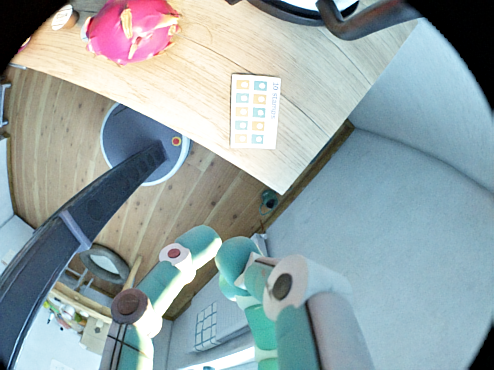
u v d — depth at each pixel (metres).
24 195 1.069
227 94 0.196
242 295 0.065
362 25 0.064
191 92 0.192
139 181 0.581
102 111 0.840
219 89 0.192
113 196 0.432
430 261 0.355
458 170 0.313
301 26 0.137
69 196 1.157
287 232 1.138
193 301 1.714
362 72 0.167
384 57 0.144
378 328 0.415
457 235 0.287
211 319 1.211
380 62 0.151
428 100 0.249
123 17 0.068
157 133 0.773
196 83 0.185
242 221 1.391
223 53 0.164
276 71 0.179
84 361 1.140
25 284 0.148
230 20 0.135
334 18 0.087
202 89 0.190
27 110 0.641
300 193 1.204
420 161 0.485
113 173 0.446
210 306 1.319
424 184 0.453
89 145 0.954
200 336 1.212
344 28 0.083
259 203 1.307
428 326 0.268
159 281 0.060
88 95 0.753
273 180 0.269
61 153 0.939
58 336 1.118
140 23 0.083
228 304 1.140
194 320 1.464
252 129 0.222
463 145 0.223
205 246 0.079
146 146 0.797
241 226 1.418
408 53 0.177
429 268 0.350
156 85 0.180
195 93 0.193
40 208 1.185
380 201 0.632
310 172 1.179
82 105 0.782
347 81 0.179
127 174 0.515
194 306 1.621
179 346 1.704
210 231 0.083
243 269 0.059
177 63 0.166
